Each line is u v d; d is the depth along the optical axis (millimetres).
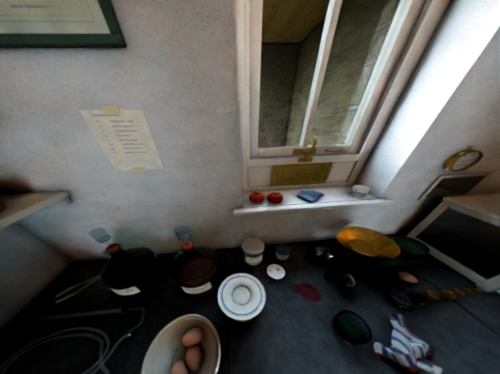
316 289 589
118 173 486
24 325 511
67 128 396
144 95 367
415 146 521
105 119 390
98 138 416
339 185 786
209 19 301
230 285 487
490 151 563
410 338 440
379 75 524
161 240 714
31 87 340
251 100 532
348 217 732
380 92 553
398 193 659
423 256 713
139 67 335
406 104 533
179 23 301
